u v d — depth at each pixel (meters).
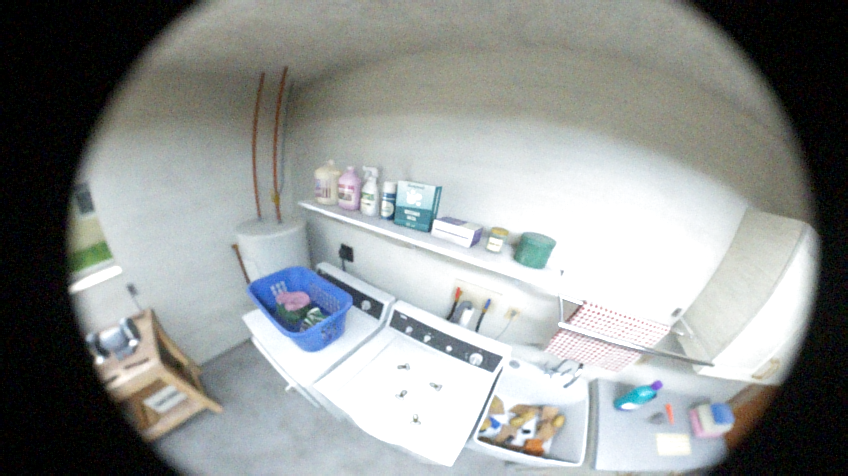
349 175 0.900
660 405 0.557
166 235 0.663
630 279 0.658
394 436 0.521
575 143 0.592
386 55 0.687
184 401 0.451
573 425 0.671
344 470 0.636
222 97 0.640
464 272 1.006
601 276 0.715
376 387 0.714
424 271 1.121
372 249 1.249
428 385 0.771
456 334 0.942
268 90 0.886
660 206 0.521
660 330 0.471
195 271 0.910
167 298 0.696
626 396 0.609
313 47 0.527
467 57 0.599
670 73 0.276
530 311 0.920
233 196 1.063
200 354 0.922
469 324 1.125
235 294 1.265
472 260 0.651
